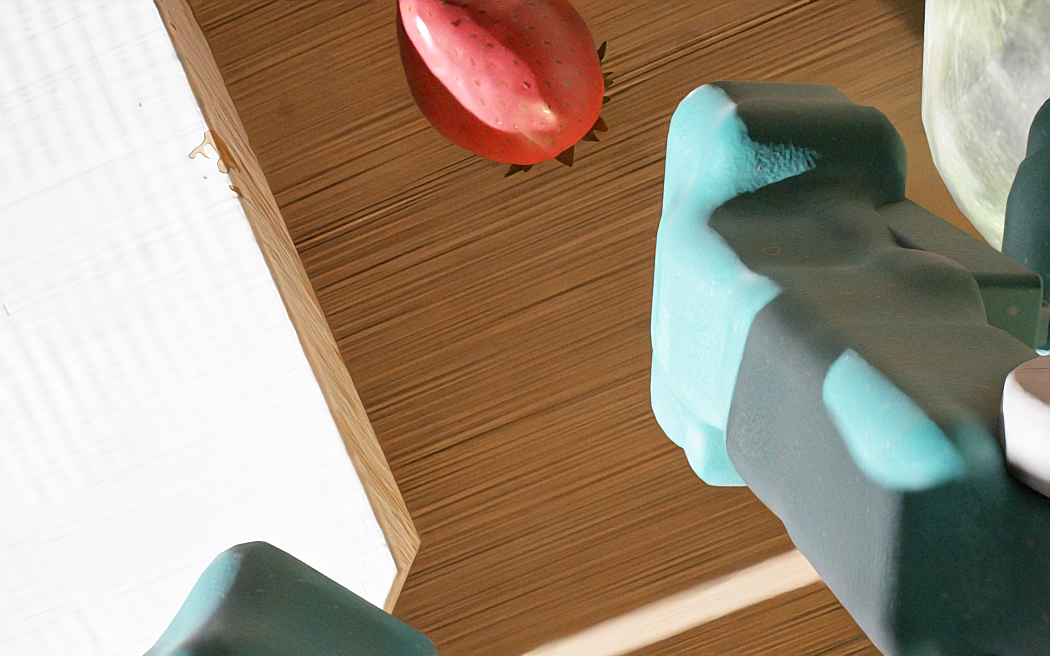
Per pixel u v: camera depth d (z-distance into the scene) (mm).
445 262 266
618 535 270
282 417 235
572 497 269
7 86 232
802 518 118
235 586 116
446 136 248
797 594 269
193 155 231
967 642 104
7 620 240
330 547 236
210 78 238
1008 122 219
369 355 269
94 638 239
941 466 102
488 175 265
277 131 266
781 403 124
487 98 238
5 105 232
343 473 235
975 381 109
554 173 264
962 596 103
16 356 236
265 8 264
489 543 271
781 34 260
